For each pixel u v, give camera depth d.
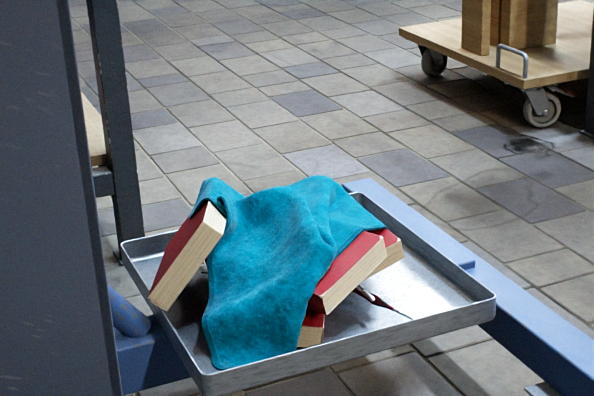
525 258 1.612
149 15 3.344
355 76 2.589
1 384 0.453
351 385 1.299
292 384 1.307
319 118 2.292
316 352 1.016
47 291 0.446
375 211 1.343
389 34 2.984
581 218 1.738
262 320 1.036
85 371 0.468
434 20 3.123
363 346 1.038
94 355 0.467
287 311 1.026
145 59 2.833
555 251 1.631
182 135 2.223
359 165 2.012
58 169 0.428
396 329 1.048
